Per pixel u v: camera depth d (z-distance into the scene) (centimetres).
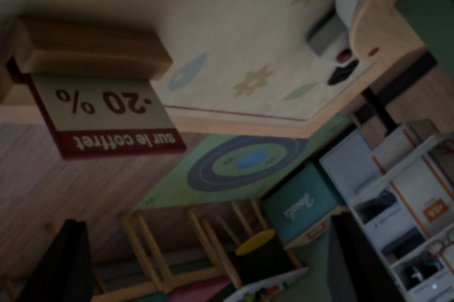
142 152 38.2
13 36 35.5
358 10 47.3
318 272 401.9
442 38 45.9
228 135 276.1
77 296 10.7
